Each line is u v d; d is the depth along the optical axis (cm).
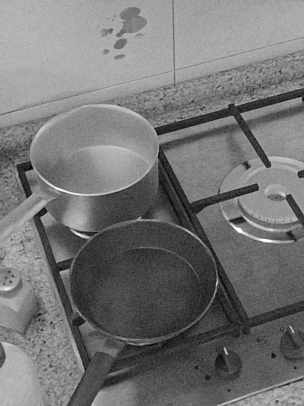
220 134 138.8
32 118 136.2
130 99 138.9
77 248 123.8
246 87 145.5
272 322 114.0
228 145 137.0
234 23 136.0
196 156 135.6
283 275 119.1
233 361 106.3
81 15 124.7
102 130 128.5
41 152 123.3
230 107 137.0
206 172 133.2
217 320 114.5
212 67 141.6
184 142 137.9
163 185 128.1
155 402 106.6
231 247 122.9
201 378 108.6
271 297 116.7
